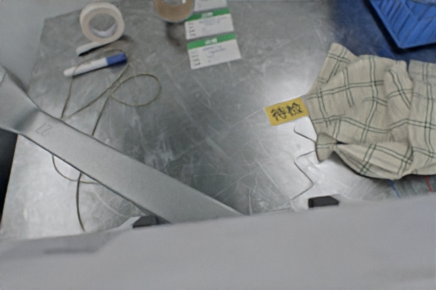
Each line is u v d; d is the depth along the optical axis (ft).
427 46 1.667
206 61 1.822
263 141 1.525
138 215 1.430
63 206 1.503
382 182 1.350
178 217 0.395
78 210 1.483
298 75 1.687
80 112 1.771
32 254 0.213
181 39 1.941
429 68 1.579
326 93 1.542
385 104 1.445
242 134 1.560
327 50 1.743
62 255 0.208
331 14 1.874
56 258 0.203
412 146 1.253
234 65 1.783
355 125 1.425
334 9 1.892
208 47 1.873
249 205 1.382
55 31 2.168
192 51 1.875
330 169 1.411
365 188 1.349
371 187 1.347
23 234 1.460
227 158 1.507
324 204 0.358
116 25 1.923
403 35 1.605
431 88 1.405
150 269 0.169
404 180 1.340
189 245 0.198
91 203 1.491
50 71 1.974
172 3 2.123
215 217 0.385
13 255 0.216
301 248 0.171
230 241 0.196
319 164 1.430
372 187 1.346
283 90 1.653
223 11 2.008
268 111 1.599
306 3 1.948
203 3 2.073
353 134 1.425
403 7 1.560
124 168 0.449
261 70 1.738
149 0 2.176
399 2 1.588
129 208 1.453
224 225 0.231
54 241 0.241
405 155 1.267
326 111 1.538
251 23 1.925
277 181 1.417
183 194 0.410
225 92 1.700
